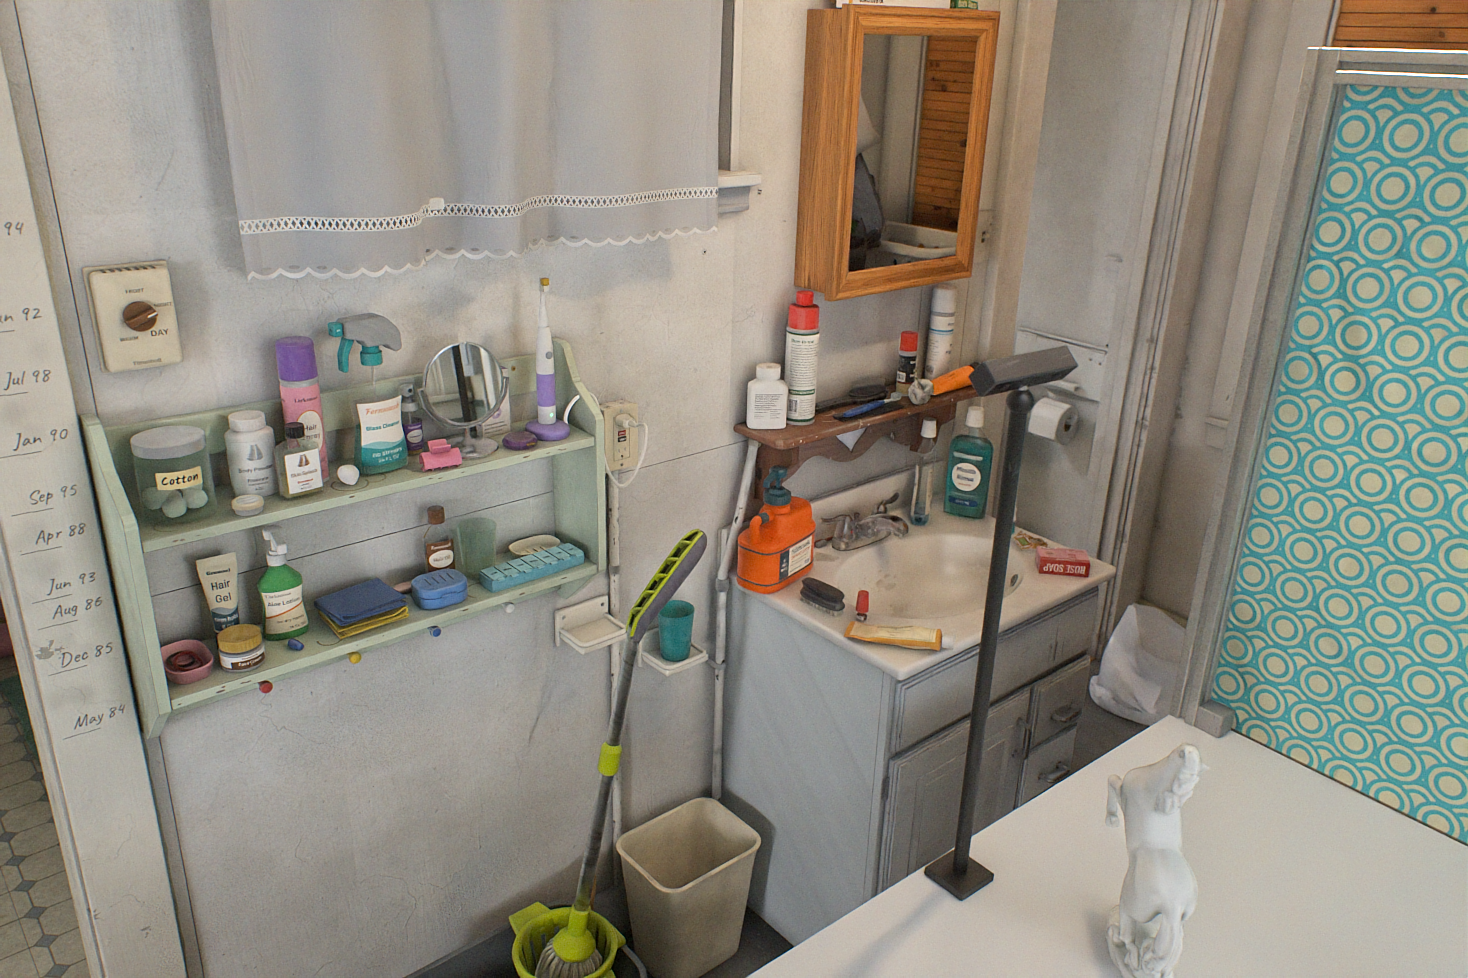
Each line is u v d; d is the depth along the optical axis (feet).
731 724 7.737
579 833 7.289
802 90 6.601
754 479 7.342
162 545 4.581
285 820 5.844
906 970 4.064
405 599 5.684
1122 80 10.205
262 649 5.066
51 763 5.011
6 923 7.766
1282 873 4.605
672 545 7.042
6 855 8.376
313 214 4.736
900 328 7.832
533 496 6.238
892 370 7.915
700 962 7.406
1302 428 4.951
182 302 4.756
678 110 5.776
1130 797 4.032
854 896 7.110
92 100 4.333
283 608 5.237
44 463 4.547
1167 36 9.501
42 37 4.175
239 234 4.820
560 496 6.262
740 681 7.540
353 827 6.132
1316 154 4.543
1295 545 5.090
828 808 7.112
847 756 6.851
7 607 4.955
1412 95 4.353
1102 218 10.655
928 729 6.707
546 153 5.475
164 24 4.411
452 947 6.873
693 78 5.760
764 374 6.841
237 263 4.851
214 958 5.824
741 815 7.895
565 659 6.754
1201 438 10.706
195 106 4.565
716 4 5.691
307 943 6.170
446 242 5.288
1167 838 3.945
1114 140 10.390
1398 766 4.953
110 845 5.212
